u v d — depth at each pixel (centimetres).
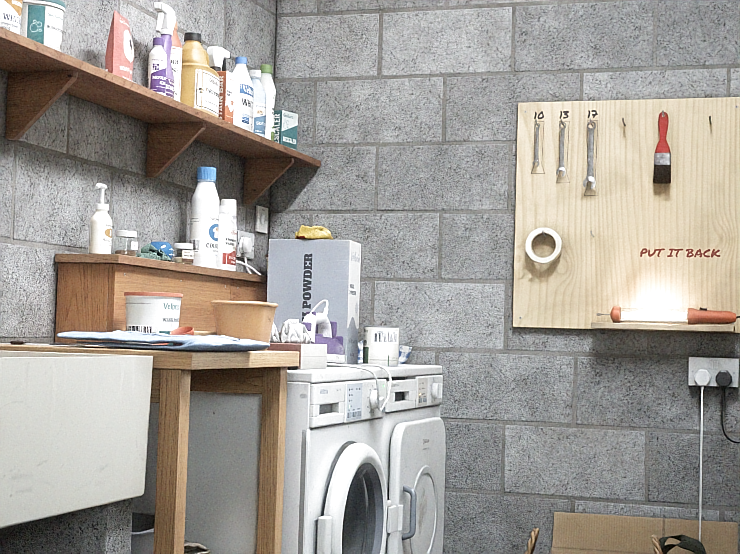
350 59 437.8
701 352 398.4
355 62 437.2
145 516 281.5
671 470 398.9
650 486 400.5
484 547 414.5
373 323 429.9
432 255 425.2
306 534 299.1
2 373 196.1
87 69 288.1
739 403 394.2
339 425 321.2
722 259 396.2
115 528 237.7
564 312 409.3
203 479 307.1
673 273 400.2
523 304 413.3
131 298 297.7
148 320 296.1
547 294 411.3
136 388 237.5
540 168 414.3
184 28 377.6
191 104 354.5
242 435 304.9
